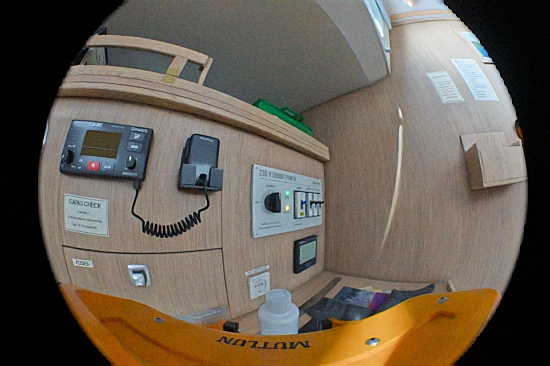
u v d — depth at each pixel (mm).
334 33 239
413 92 306
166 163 196
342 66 365
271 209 335
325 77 433
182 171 185
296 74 430
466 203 191
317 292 368
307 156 497
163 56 235
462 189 206
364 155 461
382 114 406
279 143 401
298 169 453
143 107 154
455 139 217
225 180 279
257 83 474
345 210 500
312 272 471
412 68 283
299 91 526
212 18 171
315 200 474
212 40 247
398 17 199
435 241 259
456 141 215
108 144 104
